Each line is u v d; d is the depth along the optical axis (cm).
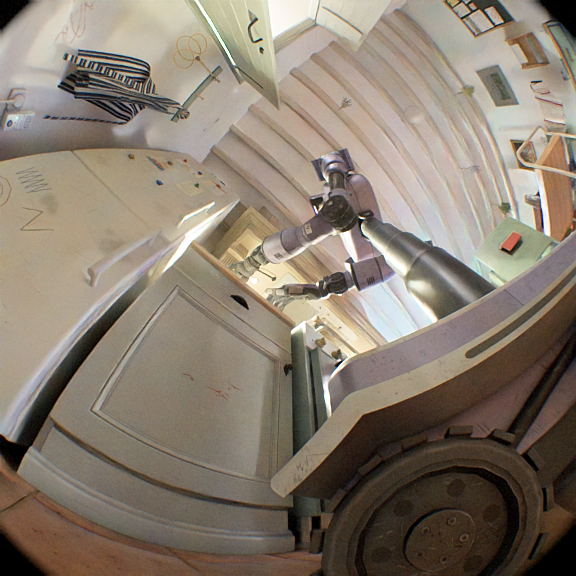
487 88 116.8
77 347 29.4
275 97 114.1
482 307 18.7
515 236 60.2
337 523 6.0
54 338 20.6
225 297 75.8
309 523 32.2
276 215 267.4
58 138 41.0
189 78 83.6
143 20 25.2
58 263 27.1
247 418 48.6
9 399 8.6
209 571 8.1
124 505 14.7
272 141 221.5
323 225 78.9
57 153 35.2
